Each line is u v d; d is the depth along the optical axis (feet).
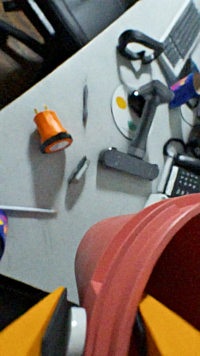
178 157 1.844
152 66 1.794
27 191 1.039
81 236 1.260
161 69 1.889
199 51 2.417
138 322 0.182
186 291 0.641
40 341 0.165
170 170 1.831
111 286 0.227
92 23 2.006
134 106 1.542
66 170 1.195
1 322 1.612
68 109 1.209
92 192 1.323
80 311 0.235
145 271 0.199
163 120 1.906
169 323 0.164
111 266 0.247
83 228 1.271
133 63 1.620
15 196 0.999
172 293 0.690
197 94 1.740
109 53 1.443
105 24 2.130
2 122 0.965
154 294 0.759
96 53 1.363
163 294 0.723
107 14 2.141
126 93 1.546
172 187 1.761
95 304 0.228
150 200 1.654
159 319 0.171
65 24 1.774
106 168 1.409
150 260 0.205
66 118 1.199
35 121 0.983
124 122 1.526
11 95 3.008
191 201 0.333
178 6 2.082
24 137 1.032
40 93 1.093
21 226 1.016
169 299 0.685
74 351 0.203
